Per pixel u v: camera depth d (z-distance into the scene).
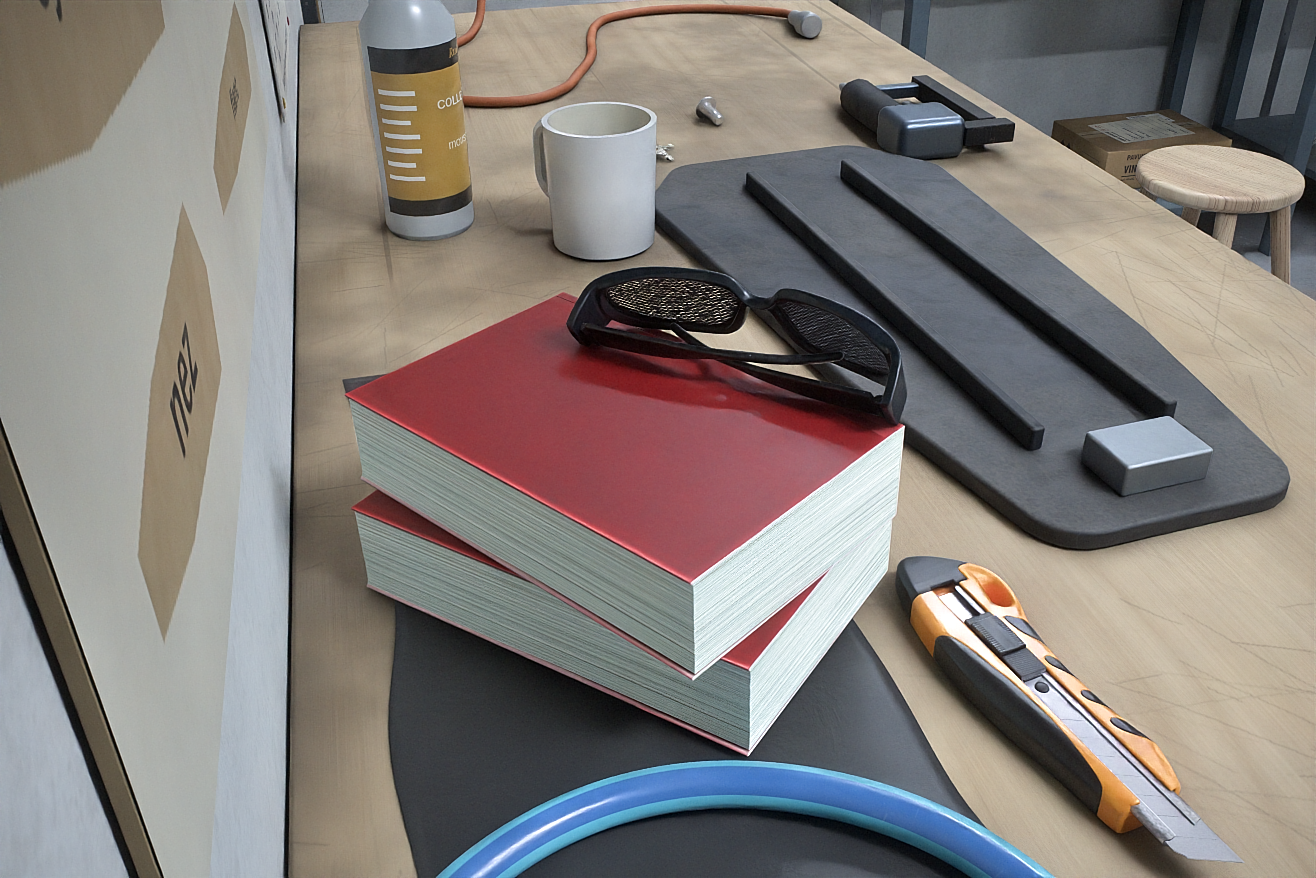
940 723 0.481
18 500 0.191
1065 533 0.569
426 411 0.510
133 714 0.235
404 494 0.528
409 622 0.535
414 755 0.470
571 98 1.193
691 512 0.443
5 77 0.211
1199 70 3.355
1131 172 2.961
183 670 0.285
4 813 0.180
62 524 0.207
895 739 0.473
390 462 0.525
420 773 0.462
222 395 0.405
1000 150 1.047
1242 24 3.246
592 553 0.446
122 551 0.244
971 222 0.882
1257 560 0.565
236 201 0.524
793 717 0.483
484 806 0.448
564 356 0.547
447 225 0.895
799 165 0.988
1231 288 0.810
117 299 0.272
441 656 0.517
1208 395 0.669
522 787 0.455
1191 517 0.580
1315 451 0.642
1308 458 0.636
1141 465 0.581
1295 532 0.583
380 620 0.538
